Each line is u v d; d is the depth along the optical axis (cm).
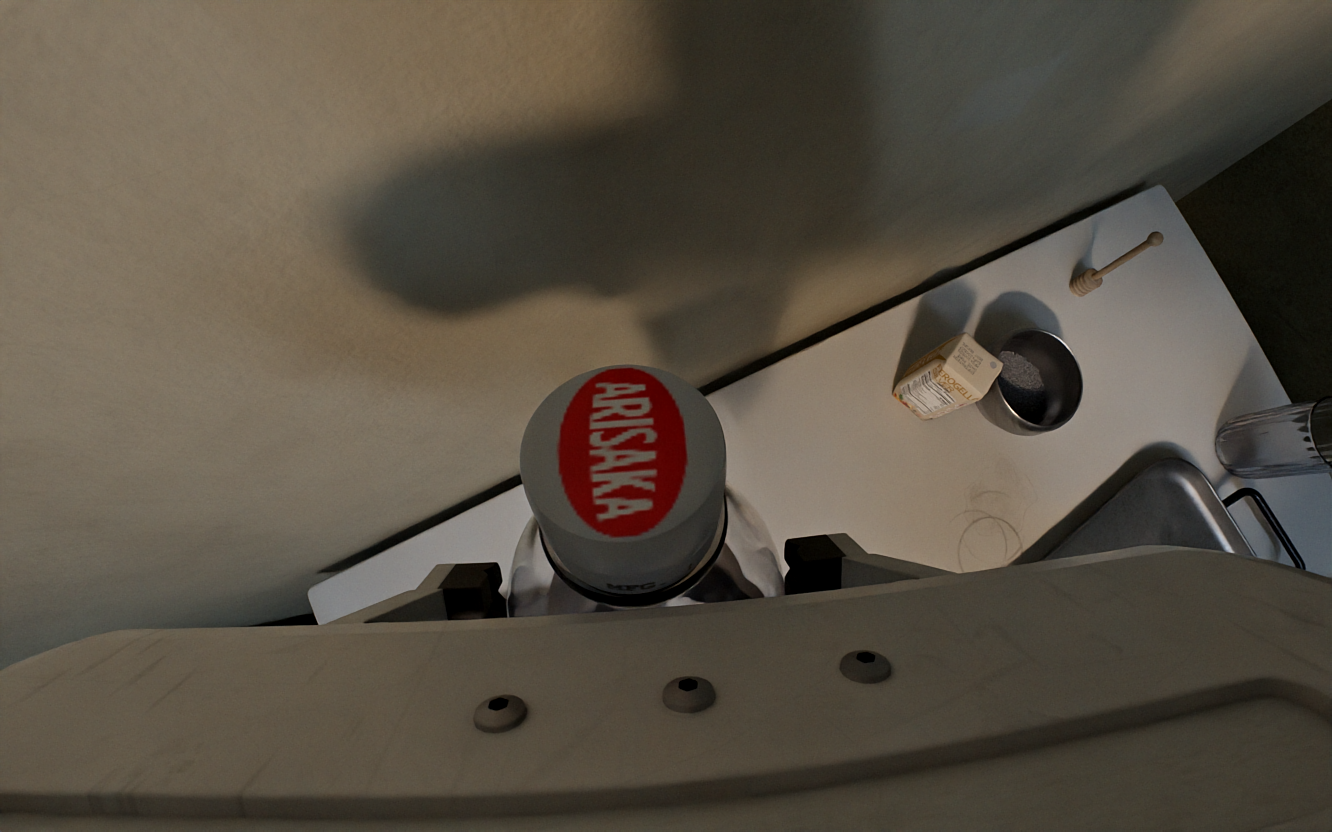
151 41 7.5
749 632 7.5
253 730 5.7
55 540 20.0
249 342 15.7
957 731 5.2
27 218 8.8
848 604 8.0
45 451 14.9
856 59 16.6
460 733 5.7
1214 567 7.6
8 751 5.1
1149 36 23.2
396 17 9.3
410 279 17.1
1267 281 79.8
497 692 6.4
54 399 13.3
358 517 39.4
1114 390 51.2
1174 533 48.7
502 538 48.6
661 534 7.9
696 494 8.2
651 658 7.0
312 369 18.9
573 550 8.3
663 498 8.1
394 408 25.5
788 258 31.3
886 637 7.0
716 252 26.3
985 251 53.9
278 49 8.7
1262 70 36.3
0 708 5.8
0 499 15.7
